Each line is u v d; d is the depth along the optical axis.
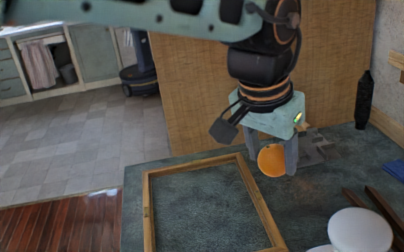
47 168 2.587
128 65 3.961
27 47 3.680
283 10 0.308
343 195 0.739
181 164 0.906
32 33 3.592
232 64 0.372
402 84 0.878
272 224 0.676
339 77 0.978
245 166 0.862
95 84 4.040
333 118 1.047
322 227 0.670
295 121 0.394
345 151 0.888
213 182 0.848
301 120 0.409
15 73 3.776
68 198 2.221
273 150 0.471
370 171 0.801
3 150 2.950
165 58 0.865
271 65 0.340
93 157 2.650
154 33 0.829
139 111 3.302
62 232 1.937
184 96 0.926
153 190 0.849
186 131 0.981
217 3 0.247
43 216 2.084
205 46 0.867
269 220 0.687
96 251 1.780
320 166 0.847
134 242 0.701
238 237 0.679
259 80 0.355
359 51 0.946
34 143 2.992
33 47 3.673
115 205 2.104
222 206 0.767
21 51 3.839
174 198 0.813
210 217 0.741
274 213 0.725
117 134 2.940
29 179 2.480
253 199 0.764
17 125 3.403
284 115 0.375
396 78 0.898
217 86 0.928
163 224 0.739
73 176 2.446
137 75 3.474
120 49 3.852
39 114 3.585
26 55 3.706
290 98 0.387
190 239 0.691
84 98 3.816
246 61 0.358
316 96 0.996
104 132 3.005
